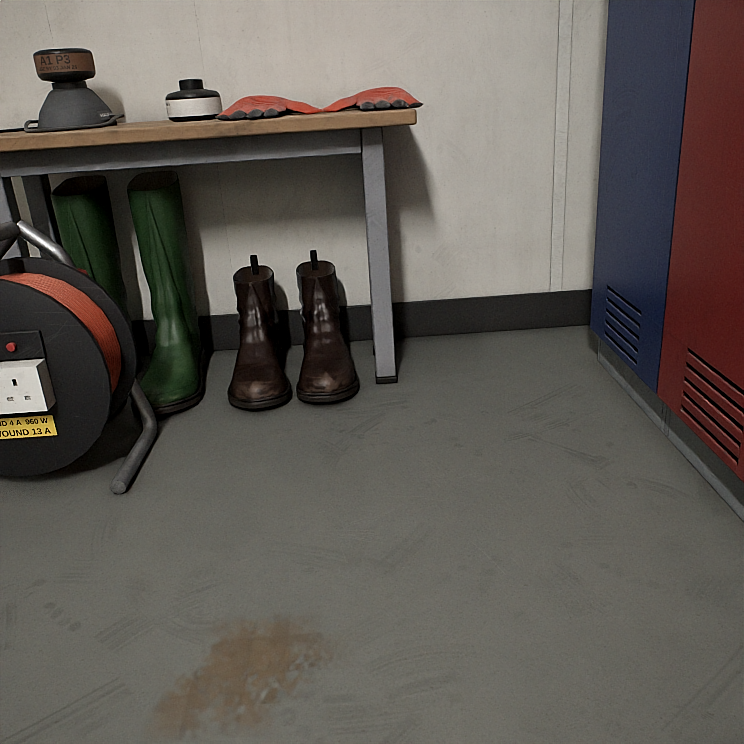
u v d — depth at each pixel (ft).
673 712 1.927
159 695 2.092
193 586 2.547
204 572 2.618
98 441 3.684
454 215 4.597
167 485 3.222
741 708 1.925
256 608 2.418
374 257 3.873
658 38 3.011
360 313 4.803
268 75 4.245
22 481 3.340
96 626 2.384
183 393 3.942
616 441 3.344
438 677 2.090
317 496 3.057
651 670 2.065
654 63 3.068
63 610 2.470
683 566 2.484
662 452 3.223
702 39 2.640
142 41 4.153
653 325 3.273
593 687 2.022
